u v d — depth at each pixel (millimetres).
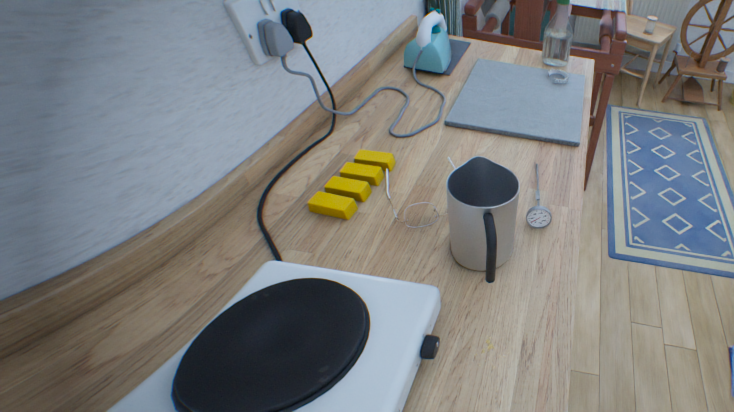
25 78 498
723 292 1830
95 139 535
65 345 522
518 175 826
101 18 535
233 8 648
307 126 824
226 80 657
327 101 877
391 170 790
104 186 547
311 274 530
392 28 1169
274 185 726
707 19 3195
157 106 578
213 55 635
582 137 957
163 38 579
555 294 623
